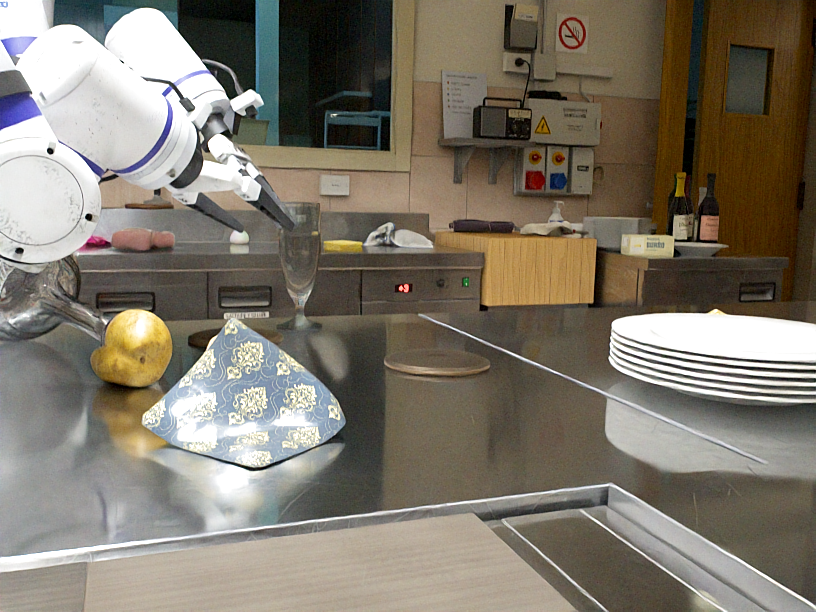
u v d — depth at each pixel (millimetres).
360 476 530
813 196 4113
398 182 3295
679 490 505
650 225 3181
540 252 2779
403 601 353
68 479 512
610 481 532
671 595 400
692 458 584
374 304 2610
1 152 594
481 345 1008
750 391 712
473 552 403
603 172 3603
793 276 4234
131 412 668
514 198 3492
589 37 3523
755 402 737
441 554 400
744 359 705
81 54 732
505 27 3363
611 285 2818
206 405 604
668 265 2649
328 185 3157
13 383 757
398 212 3203
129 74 788
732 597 399
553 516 495
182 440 584
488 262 2715
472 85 3346
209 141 1074
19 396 710
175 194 974
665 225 3636
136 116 789
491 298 2736
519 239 2743
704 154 3926
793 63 4042
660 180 3571
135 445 583
